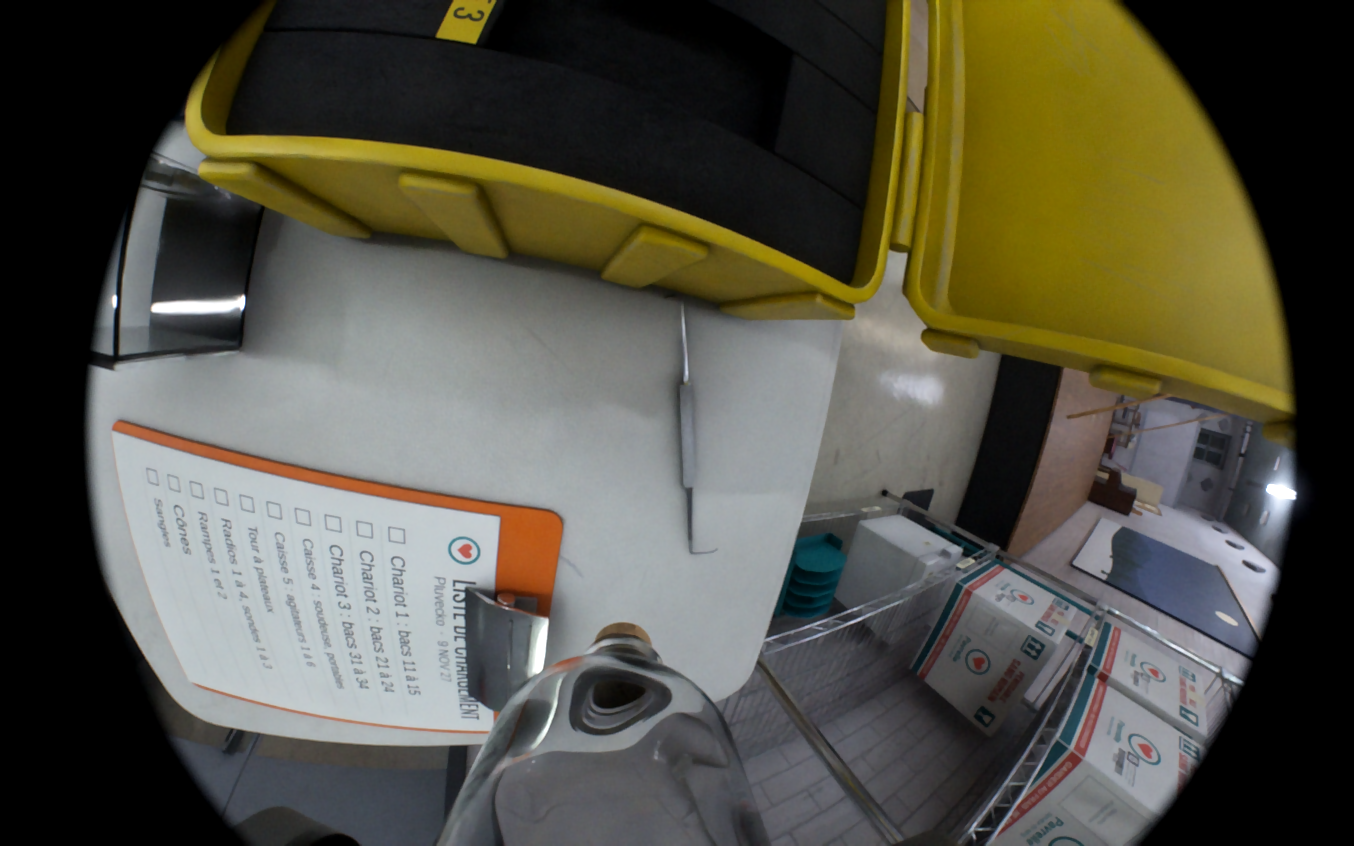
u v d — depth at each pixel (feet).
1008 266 0.360
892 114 0.367
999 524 5.831
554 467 0.627
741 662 1.019
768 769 2.300
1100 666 1.517
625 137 0.288
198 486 0.320
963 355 0.407
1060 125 0.263
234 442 0.357
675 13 0.286
